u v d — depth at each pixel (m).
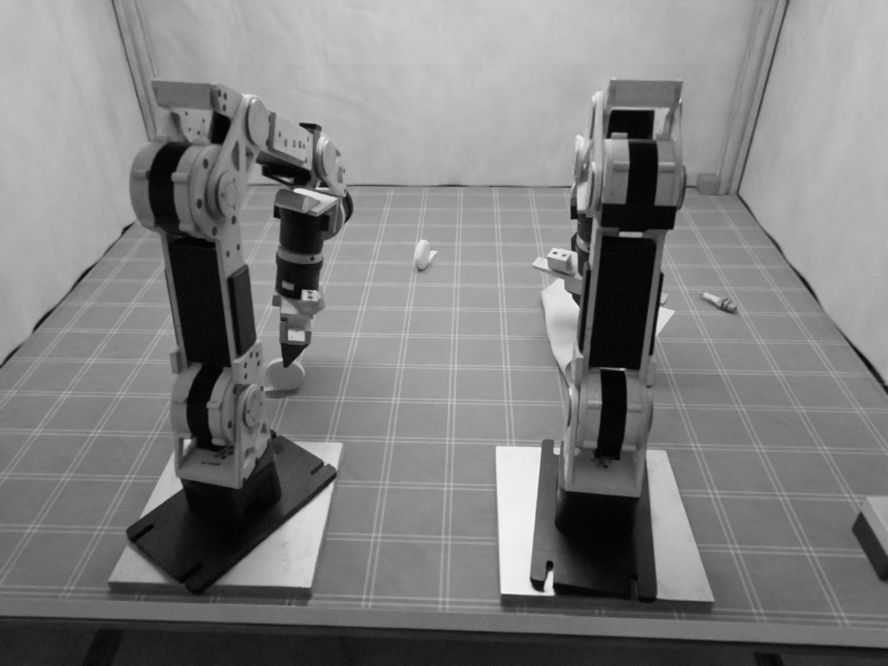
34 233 1.134
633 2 1.358
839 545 0.769
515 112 1.496
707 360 1.046
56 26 1.190
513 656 1.498
